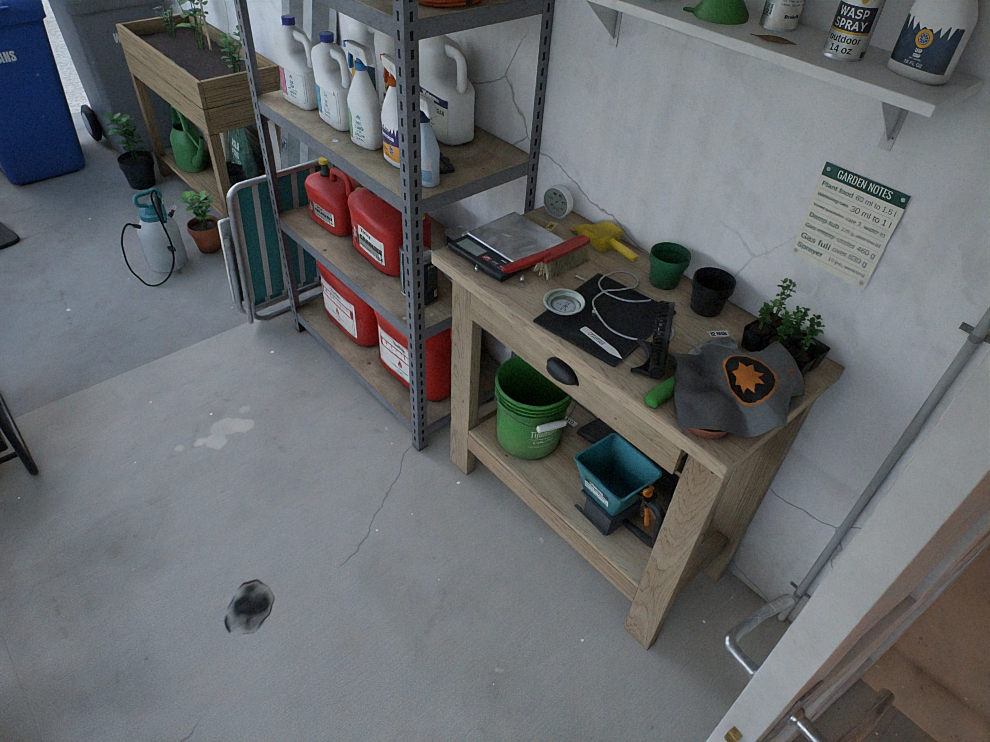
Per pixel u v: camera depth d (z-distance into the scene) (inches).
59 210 132.80
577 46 65.78
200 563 78.77
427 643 73.22
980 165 44.84
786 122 53.49
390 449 92.75
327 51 75.00
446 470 90.59
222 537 81.43
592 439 81.59
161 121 148.91
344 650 72.20
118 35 133.47
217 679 69.32
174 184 142.36
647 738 67.26
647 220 68.38
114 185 140.86
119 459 89.15
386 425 95.91
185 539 80.97
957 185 46.36
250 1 112.58
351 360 99.58
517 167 74.93
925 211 48.58
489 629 74.72
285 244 100.34
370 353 100.91
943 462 17.77
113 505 83.93
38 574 76.69
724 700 70.34
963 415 16.89
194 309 112.56
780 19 47.27
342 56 74.12
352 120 74.60
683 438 51.88
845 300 56.04
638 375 56.42
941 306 50.49
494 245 67.59
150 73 121.60
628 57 61.95
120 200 136.63
